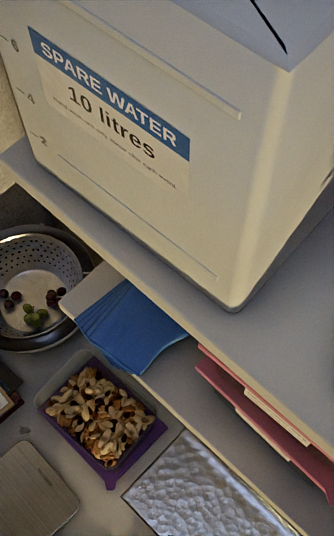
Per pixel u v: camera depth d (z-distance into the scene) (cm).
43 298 130.3
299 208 43.9
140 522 114.8
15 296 128.5
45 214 150.1
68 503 114.6
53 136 49.1
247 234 38.8
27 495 115.2
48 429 122.2
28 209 143.2
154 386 81.7
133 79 34.9
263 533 113.8
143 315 83.5
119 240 53.5
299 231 49.1
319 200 47.7
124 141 41.0
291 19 26.8
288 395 47.6
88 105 40.9
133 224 50.7
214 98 30.7
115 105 38.4
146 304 84.1
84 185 52.1
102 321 83.3
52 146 50.8
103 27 33.0
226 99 30.3
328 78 30.7
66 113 44.2
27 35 40.0
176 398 81.0
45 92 44.1
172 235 46.7
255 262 43.4
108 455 114.0
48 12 36.1
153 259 52.7
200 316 50.4
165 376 82.3
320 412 47.0
